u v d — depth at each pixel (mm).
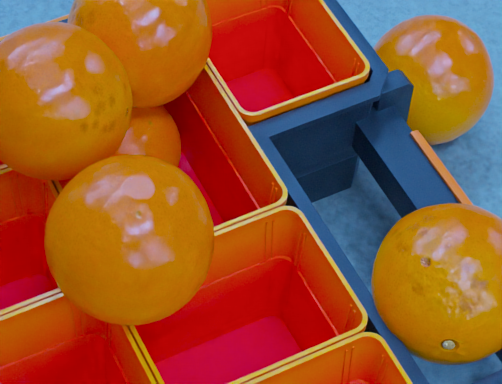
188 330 697
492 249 609
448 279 601
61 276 579
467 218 618
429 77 755
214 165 746
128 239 562
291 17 790
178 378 699
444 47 757
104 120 627
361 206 781
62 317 638
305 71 793
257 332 718
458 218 617
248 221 656
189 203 581
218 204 760
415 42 761
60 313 635
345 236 767
